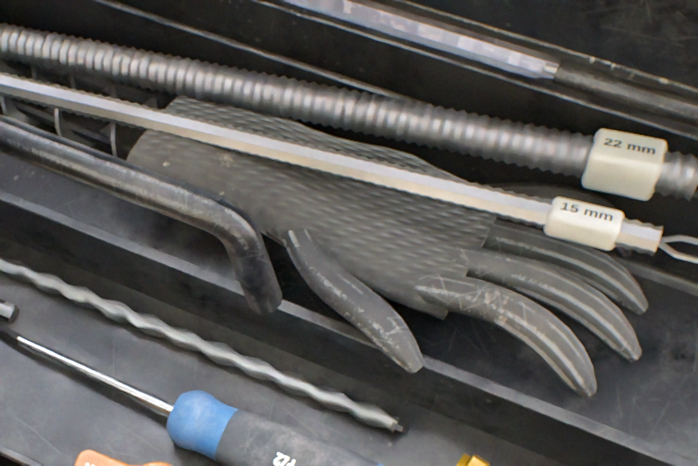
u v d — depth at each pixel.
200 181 0.476
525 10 0.452
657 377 0.466
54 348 0.493
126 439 0.469
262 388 0.476
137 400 0.467
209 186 0.476
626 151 0.428
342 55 0.487
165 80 0.502
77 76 0.569
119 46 0.538
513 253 0.454
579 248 0.448
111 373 0.485
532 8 0.452
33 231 0.499
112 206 0.528
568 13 0.449
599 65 0.439
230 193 0.473
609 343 0.428
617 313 0.428
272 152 0.466
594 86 0.443
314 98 0.475
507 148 0.447
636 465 0.420
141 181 0.412
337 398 0.462
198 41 0.507
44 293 0.507
